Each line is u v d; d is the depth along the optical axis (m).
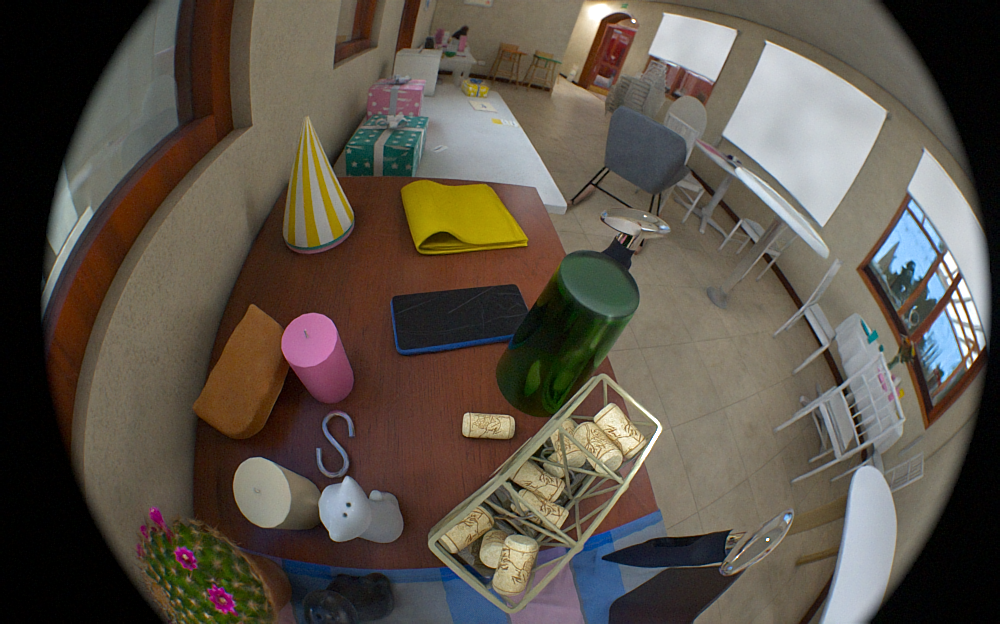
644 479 0.269
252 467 0.129
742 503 1.051
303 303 0.297
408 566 0.174
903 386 1.042
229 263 0.270
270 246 0.330
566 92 5.907
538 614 0.164
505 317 0.346
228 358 0.180
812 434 1.440
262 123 0.282
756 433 1.353
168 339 0.147
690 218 2.898
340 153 0.752
